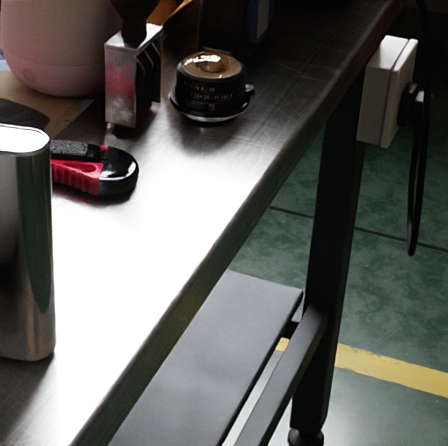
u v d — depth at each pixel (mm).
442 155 2046
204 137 671
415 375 1509
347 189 1163
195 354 1142
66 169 609
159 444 1029
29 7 662
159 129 677
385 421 1429
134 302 528
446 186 1950
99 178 604
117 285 539
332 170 1159
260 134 679
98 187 603
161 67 686
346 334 1578
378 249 1768
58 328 508
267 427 1078
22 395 468
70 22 662
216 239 578
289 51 787
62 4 657
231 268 1702
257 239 1774
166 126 681
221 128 682
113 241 571
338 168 1155
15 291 463
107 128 675
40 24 664
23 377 478
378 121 1086
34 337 476
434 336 1585
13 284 461
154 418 1058
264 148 664
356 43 807
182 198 610
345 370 1511
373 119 1087
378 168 1991
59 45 668
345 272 1244
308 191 1909
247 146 665
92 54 675
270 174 644
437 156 2041
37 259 455
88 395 471
